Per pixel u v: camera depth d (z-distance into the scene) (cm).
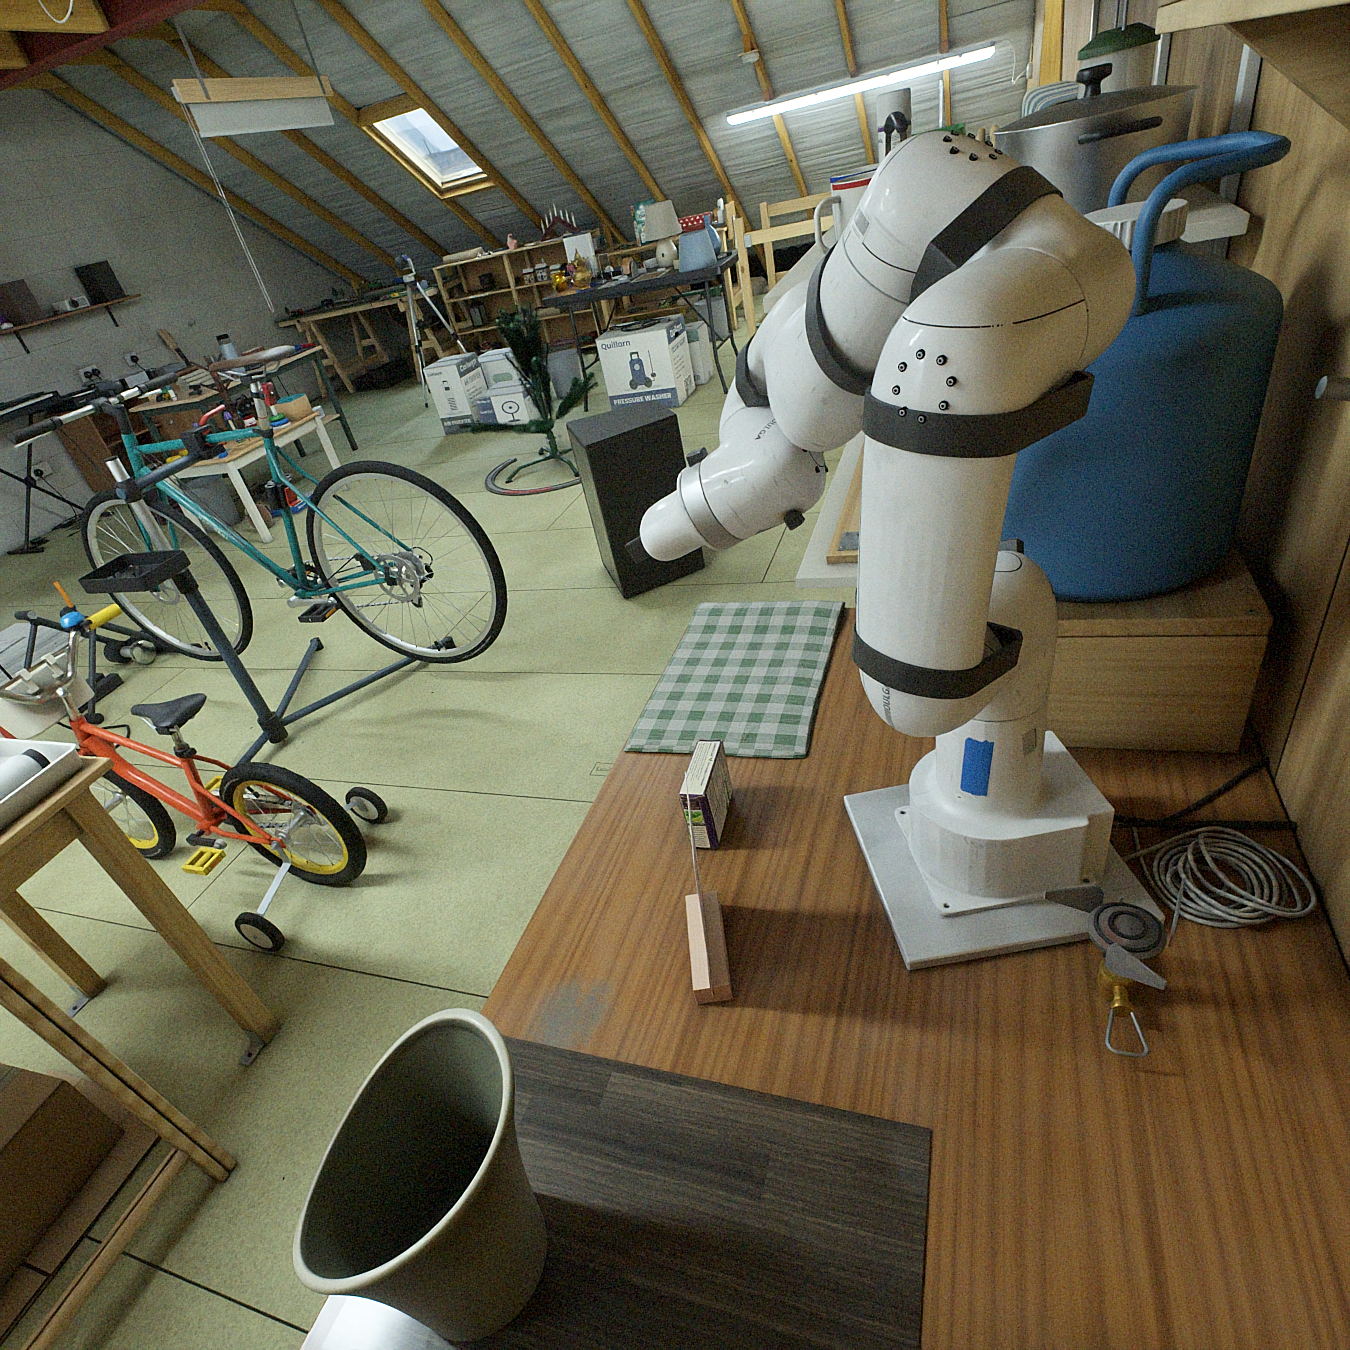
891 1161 52.1
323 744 265.0
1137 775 74.8
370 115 599.1
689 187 692.0
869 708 91.4
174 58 553.9
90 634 315.3
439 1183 54.1
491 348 763.5
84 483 619.6
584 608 306.2
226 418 456.8
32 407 546.4
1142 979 51.2
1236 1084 51.7
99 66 562.1
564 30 525.3
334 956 186.3
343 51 545.2
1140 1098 52.2
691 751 91.5
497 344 766.5
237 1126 155.1
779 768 86.3
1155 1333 42.7
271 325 779.0
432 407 673.1
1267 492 74.9
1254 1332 41.9
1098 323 39.7
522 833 207.6
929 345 36.6
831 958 65.7
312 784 184.6
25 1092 146.2
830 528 127.8
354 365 820.8
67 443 601.5
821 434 55.1
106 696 333.1
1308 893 61.4
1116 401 61.7
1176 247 62.0
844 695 94.4
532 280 706.5
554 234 764.2
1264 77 78.8
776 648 104.9
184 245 692.5
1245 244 83.2
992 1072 55.5
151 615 401.9
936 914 65.6
